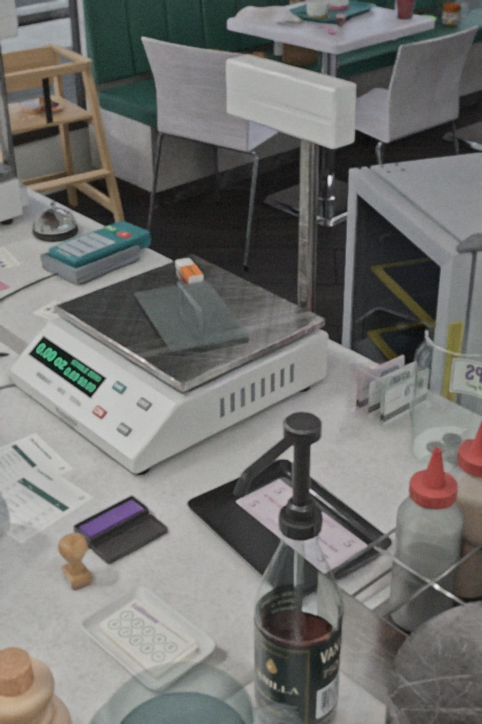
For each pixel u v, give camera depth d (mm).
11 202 1903
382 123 3823
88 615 1030
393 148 4909
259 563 1111
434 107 3775
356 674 960
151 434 1226
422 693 676
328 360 1487
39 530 1168
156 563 1119
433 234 1929
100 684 973
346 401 1393
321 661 830
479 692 670
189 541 1150
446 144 4953
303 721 861
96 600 1071
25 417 1369
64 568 1089
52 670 988
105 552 1131
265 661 841
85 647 1014
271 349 1315
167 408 1235
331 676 850
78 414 1298
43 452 1299
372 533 1142
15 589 1086
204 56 3458
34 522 1180
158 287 1452
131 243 1769
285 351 1337
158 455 1243
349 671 967
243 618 1046
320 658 827
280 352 1335
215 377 1283
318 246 3943
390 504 1202
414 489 946
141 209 4286
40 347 1395
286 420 748
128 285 1459
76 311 1393
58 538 1156
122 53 4273
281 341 1323
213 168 4366
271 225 4123
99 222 4173
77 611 1057
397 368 1384
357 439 1316
